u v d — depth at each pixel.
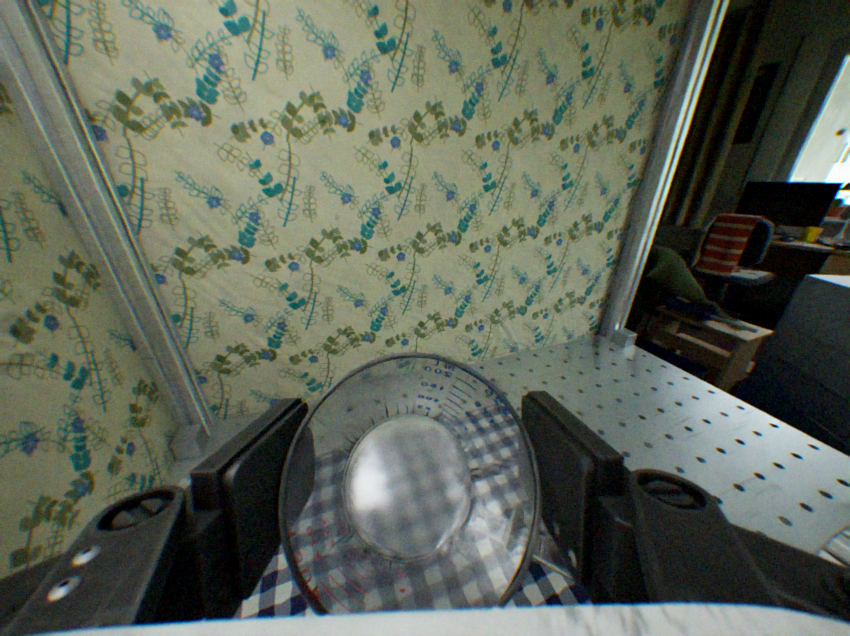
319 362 0.584
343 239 0.505
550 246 0.665
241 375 0.540
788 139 2.506
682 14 0.552
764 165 2.630
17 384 0.265
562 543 0.069
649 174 0.664
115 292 0.394
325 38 0.394
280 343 0.541
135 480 0.387
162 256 0.428
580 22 0.496
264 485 0.068
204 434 0.507
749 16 2.382
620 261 0.760
